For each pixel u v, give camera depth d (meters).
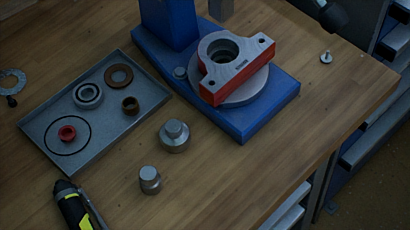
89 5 1.002
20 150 0.852
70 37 0.965
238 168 0.820
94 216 0.788
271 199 0.793
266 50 0.828
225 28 0.962
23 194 0.814
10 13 0.917
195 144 0.845
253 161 0.825
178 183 0.812
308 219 1.398
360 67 0.906
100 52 0.945
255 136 0.847
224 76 0.804
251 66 0.823
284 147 0.835
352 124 0.852
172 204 0.795
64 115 0.880
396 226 1.693
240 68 0.810
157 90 0.898
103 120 0.872
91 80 0.914
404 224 1.695
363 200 1.739
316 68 0.909
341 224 1.701
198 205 0.793
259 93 0.837
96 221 0.787
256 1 0.991
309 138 0.842
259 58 0.827
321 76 0.900
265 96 0.843
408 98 1.464
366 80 0.892
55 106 0.890
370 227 1.694
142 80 0.910
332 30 0.696
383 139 1.687
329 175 1.422
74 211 0.769
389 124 1.425
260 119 0.826
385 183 1.766
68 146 0.850
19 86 0.911
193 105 0.875
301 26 0.956
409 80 1.254
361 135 1.410
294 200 1.074
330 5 0.691
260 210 0.785
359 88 0.885
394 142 1.840
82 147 0.846
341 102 0.873
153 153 0.839
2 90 0.908
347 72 0.902
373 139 1.405
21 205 0.805
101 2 1.005
